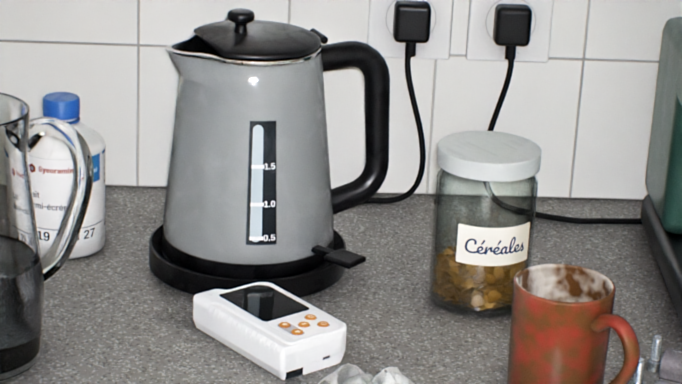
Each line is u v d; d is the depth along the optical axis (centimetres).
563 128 179.8
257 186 151.6
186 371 140.6
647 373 144.2
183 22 173.9
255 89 149.6
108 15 173.3
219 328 145.1
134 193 178.0
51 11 172.9
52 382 137.7
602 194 182.6
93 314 150.0
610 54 177.3
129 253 163.1
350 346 146.4
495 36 172.9
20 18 173.0
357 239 169.1
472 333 150.0
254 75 149.3
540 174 181.4
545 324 134.1
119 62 175.0
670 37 163.4
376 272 161.6
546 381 135.7
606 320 133.4
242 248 153.0
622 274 163.9
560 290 140.8
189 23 174.0
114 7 173.1
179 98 153.7
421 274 161.7
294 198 153.3
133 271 159.2
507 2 173.9
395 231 171.5
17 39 173.7
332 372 141.6
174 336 146.6
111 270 159.1
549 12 174.5
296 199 153.4
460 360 144.9
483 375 142.4
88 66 175.0
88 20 173.4
